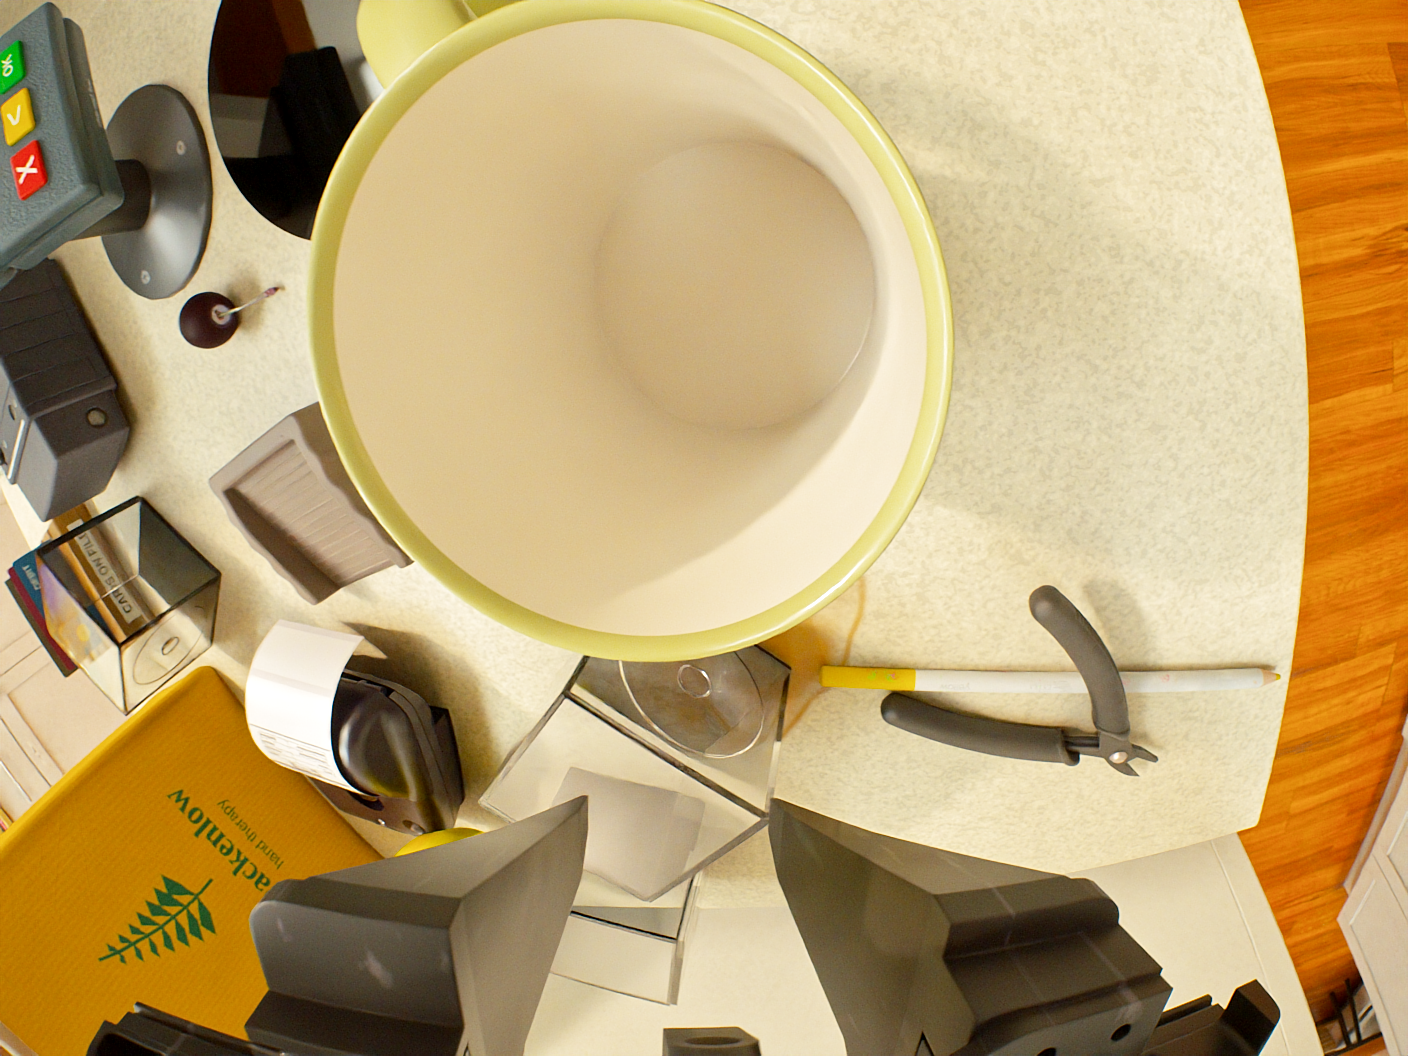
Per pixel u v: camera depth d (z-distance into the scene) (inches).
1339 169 23.77
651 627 4.07
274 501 9.46
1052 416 7.23
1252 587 7.50
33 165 4.49
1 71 3.86
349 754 9.69
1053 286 6.59
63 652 12.01
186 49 7.02
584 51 3.00
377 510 3.85
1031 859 10.64
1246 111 5.12
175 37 6.93
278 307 8.75
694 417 8.10
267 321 8.90
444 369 4.72
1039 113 5.81
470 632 10.79
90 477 10.05
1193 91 5.22
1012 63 5.64
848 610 9.01
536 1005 3.66
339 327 3.53
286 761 10.21
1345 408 29.28
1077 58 5.43
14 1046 33.45
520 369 5.85
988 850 10.71
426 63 2.60
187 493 11.10
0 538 50.07
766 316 7.36
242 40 6.77
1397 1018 27.73
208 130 7.61
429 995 2.44
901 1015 2.95
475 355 5.14
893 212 2.86
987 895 2.81
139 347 9.76
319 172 7.53
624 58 3.20
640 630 4.05
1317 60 21.46
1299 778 41.28
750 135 5.88
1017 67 5.64
